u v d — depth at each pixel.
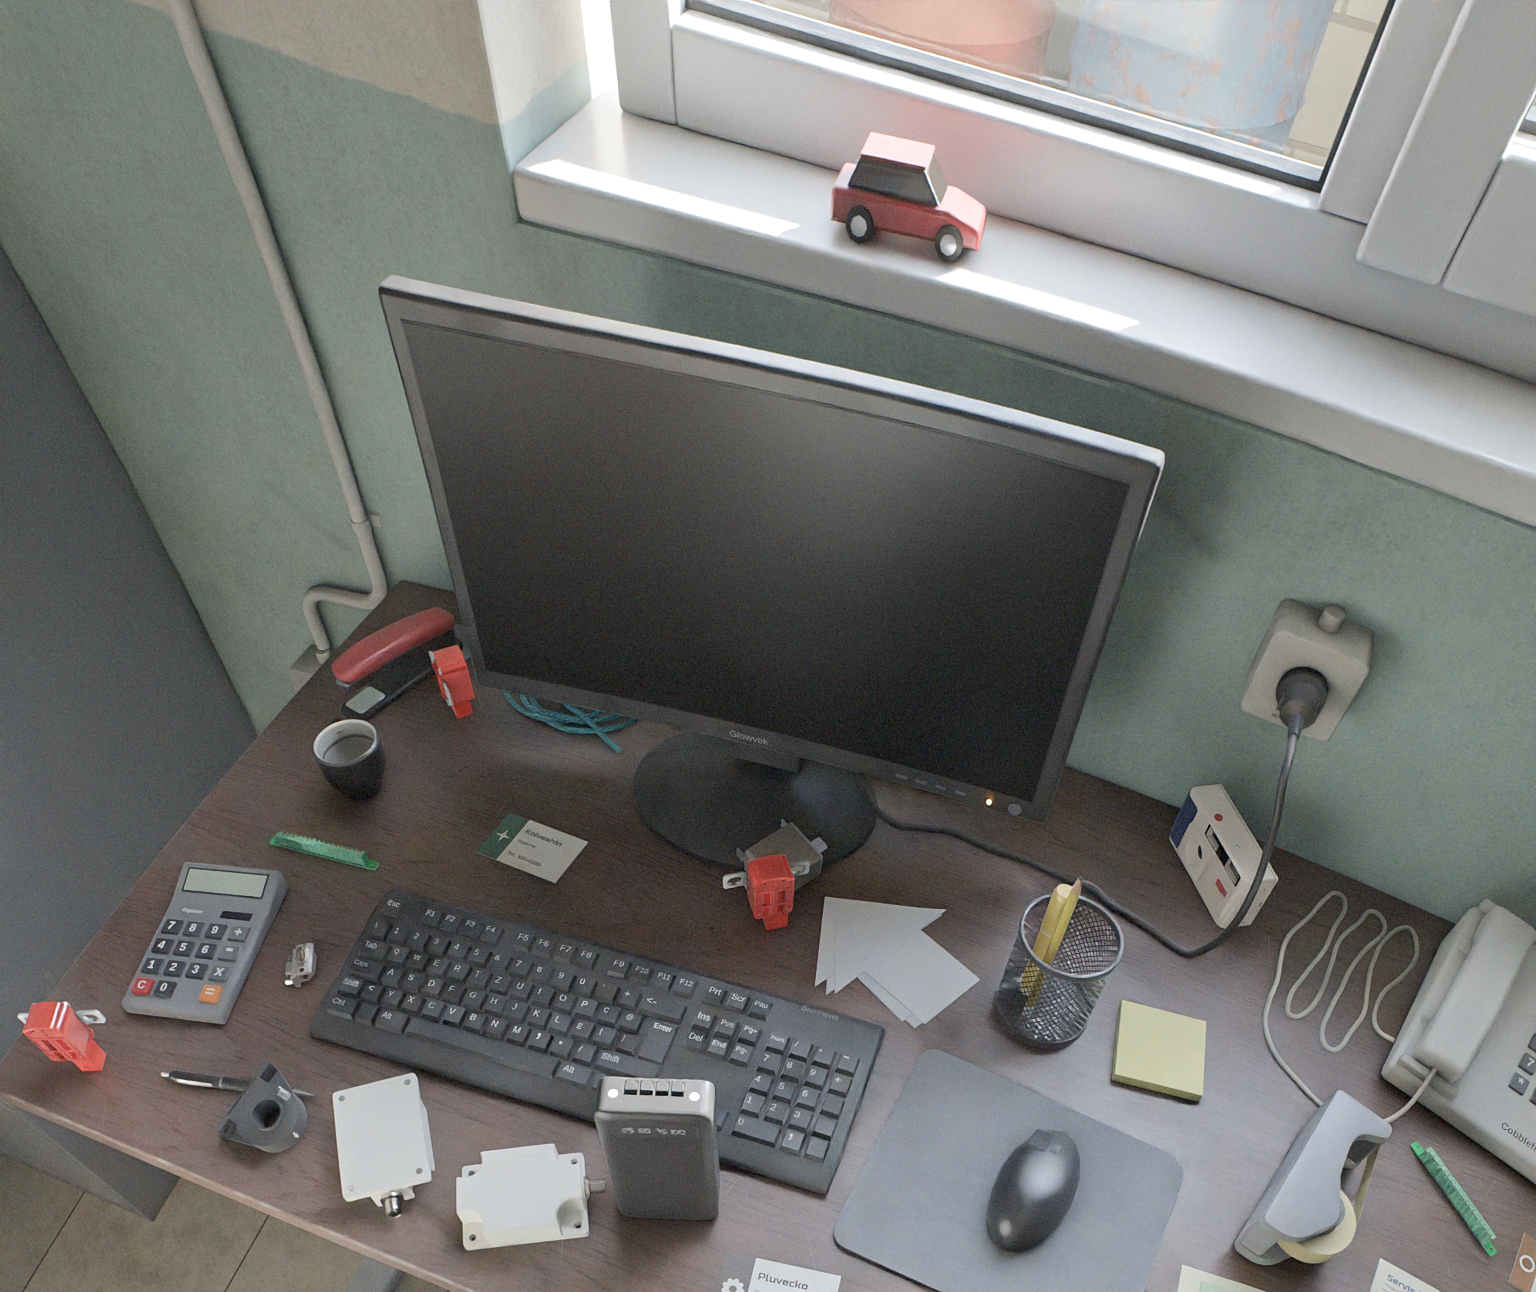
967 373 0.677
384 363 0.804
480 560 0.731
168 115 0.694
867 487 0.610
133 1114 0.774
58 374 0.895
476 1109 0.795
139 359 0.872
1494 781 0.805
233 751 1.307
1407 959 0.925
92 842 1.145
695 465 0.624
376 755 0.859
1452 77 0.537
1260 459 0.659
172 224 0.758
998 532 0.615
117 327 0.851
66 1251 1.495
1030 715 0.742
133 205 0.756
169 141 0.708
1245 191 0.617
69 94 0.705
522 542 0.709
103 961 0.822
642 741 0.944
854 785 0.924
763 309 0.680
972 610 0.674
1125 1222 0.798
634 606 0.742
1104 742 0.935
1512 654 0.708
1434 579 0.684
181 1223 1.526
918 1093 0.823
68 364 0.902
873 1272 0.772
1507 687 0.731
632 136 0.678
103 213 0.770
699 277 0.674
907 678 0.742
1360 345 0.647
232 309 0.802
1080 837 0.939
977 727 0.766
